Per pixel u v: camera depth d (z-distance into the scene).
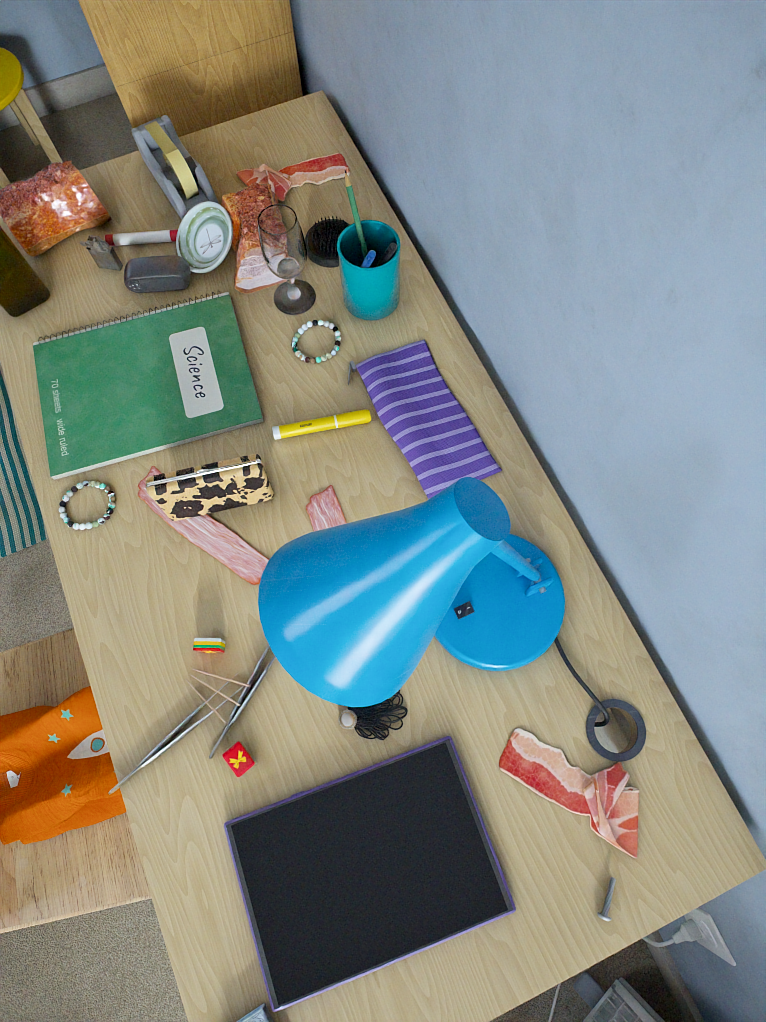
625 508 0.661
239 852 0.636
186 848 0.649
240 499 0.745
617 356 0.563
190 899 0.633
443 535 0.353
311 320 0.860
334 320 0.860
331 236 0.884
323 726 0.687
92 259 0.899
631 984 1.233
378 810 0.647
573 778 0.665
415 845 0.636
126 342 0.840
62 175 0.858
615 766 0.664
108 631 0.724
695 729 0.710
